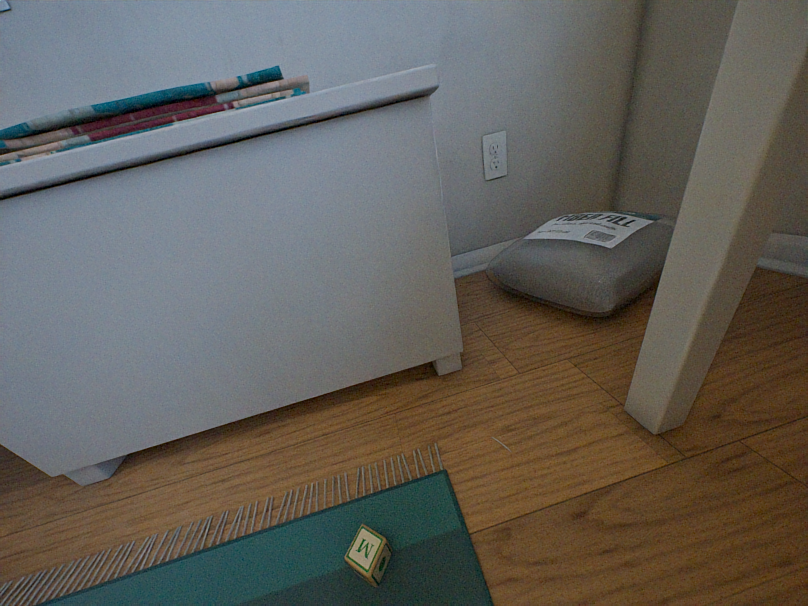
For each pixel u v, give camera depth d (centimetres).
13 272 30.5
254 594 28.8
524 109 71.6
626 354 45.9
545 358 49.2
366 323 42.1
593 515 28.6
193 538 35.6
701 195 22.5
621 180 84.3
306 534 32.6
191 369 40.1
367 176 32.8
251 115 27.3
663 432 34.0
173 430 44.5
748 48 17.9
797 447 29.7
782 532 24.5
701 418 34.5
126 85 55.9
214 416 44.8
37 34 50.7
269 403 45.7
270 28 56.0
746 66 18.2
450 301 43.1
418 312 43.0
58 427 40.4
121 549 36.5
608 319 54.5
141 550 35.8
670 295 27.1
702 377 29.8
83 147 26.1
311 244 35.2
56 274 31.4
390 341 44.5
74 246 30.5
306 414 50.4
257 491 39.4
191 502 40.2
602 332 51.7
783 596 21.6
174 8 52.4
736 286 24.1
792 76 16.6
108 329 35.3
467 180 77.1
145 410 41.8
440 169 74.5
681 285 25.9
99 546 37.5
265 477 41.0
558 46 66.7
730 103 19.4
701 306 24.8
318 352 42.9
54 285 31.9
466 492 33.1
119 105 28.2
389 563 28.5
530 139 75.3
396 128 31.1
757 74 17.8
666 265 26.7
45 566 36.8
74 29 51.3
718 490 28.0
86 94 55.4
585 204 87.3
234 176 30.3
